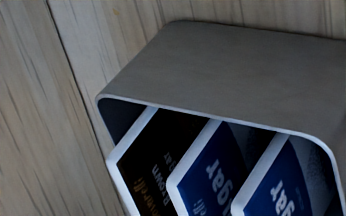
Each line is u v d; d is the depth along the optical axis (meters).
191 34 0.268
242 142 0.255
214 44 0.260
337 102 0.225
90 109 0.356
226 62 0.251
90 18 0.309
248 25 0.266
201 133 0.242
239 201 0.221
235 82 0.242
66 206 0.362
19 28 0.305
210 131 0.242
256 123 0.225
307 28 0.252
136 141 0.246
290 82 0.235
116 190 0.397
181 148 0.265
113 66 0.323
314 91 0.229
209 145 0.240
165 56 0.262
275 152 0.232
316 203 0.258
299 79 0.235
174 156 0.263
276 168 0.230
